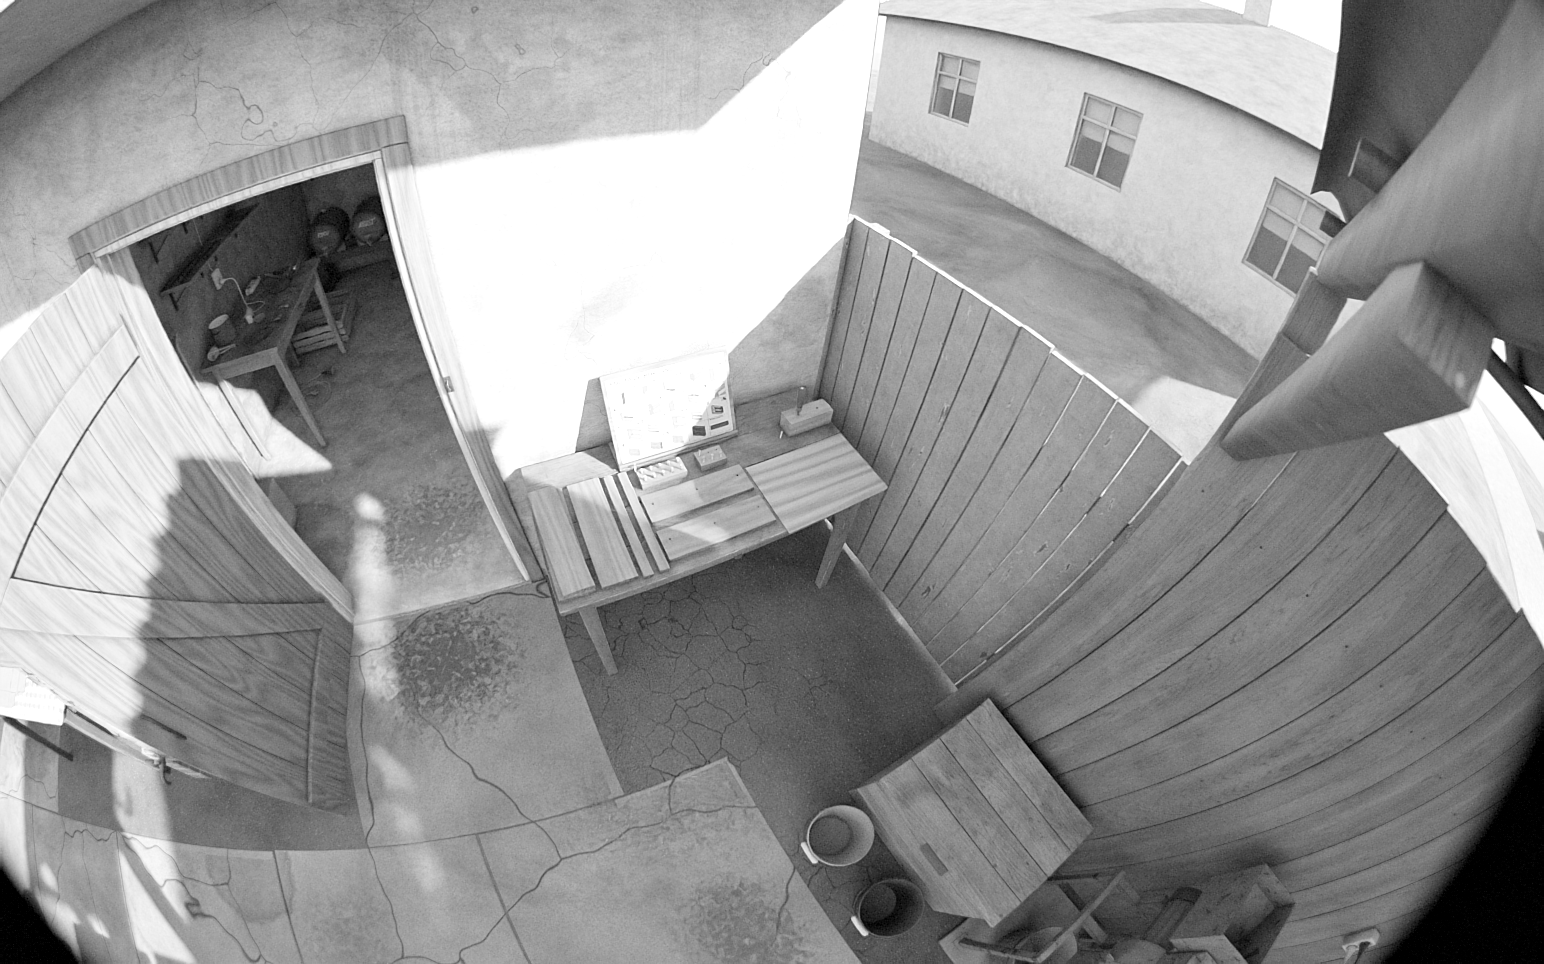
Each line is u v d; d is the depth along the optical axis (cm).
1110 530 104.0
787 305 182.3
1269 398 36.4
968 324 140.2
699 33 113.1
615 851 115.4
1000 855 81.6
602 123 116.5
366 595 181.4
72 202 46.1
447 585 195.6
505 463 162.5
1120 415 99.0
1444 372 5.3
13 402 27.3
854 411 203.9
